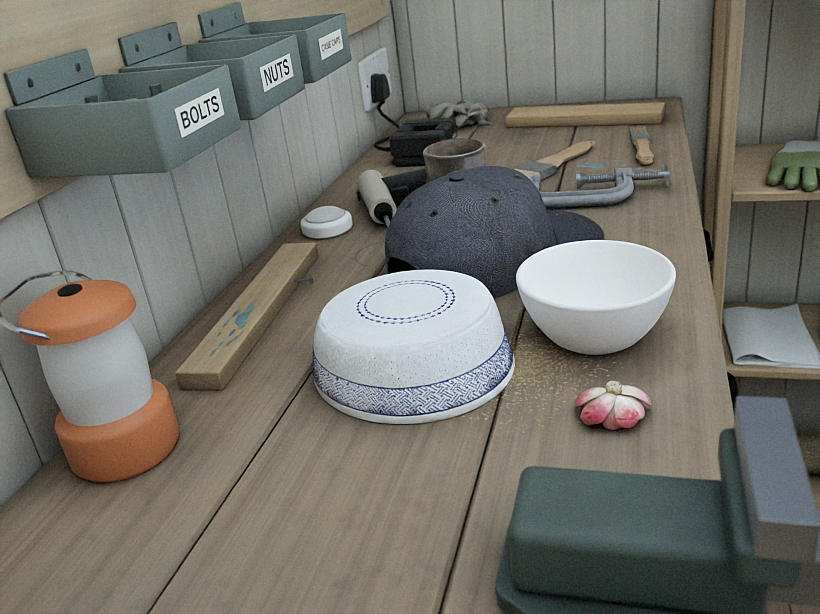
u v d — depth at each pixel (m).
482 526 0.512
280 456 0.607
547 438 0.586
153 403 0.610
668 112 1.357
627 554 0.403
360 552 0.504
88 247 0.693
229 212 0.933
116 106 0.554
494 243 0.780
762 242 1.542
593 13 1.427
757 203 1.509
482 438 0.596
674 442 0.563
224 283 0.922
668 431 0.575
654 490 0.434
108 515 0.569
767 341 1.448
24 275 0.622
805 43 1.358
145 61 0.744
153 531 0.547
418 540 0.507
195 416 0.674
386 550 0.503
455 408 0.622
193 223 0.856
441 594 0.468
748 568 0.363
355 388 0.629
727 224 1.275
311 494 0.562
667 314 0.730
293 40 0.769
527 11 1.457
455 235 0.775
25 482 0.626
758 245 1.547
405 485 0.558
